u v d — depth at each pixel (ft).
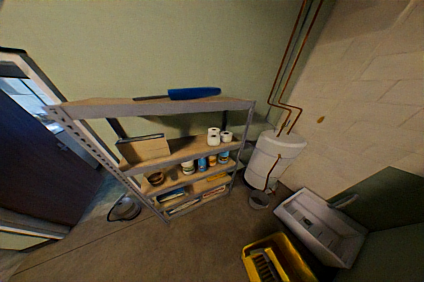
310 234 3.300
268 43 2.746
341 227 3.737
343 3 2.759
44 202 3.274
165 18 1.745
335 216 3.811
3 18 1.219
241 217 4.361
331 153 3.779
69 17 1.386
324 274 3.055
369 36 2.568
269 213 4.533
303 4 2.454
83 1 1.364
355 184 3.458
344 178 3.654
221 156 3.483
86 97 1.884
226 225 4.090
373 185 3.133
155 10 1.653
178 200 3.497
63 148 4.049
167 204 3.367
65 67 1.601
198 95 1.959
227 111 3.366
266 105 4.176
